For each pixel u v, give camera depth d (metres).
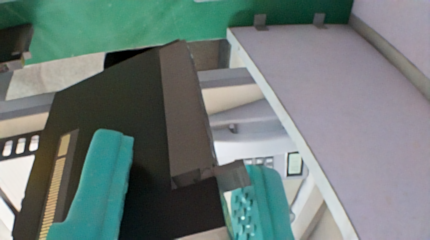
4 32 0.382
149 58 0.141
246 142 0.525
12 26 0.391
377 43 0.385
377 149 0.271
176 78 0.121
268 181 0.089
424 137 0.276
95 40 0.427
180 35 0.437
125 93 0.131
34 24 0.395
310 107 0.314
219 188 0.084
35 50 0.424
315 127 0.295
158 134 0.105
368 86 0.333
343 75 0.348
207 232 0.076
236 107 0.560
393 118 0.297
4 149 0.523
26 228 0.106
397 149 0.269
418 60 0.317
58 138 0.132
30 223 0.106
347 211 0.234
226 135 0.542
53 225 0.067
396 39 0.346
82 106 0.140
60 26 0.403
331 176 0.256
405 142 0.274
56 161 0.123
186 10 0.409
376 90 0.328
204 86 0.533
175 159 0.095
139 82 0.131
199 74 0.577
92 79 0.153
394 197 0.236
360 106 0.311
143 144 0.106
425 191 0.236
